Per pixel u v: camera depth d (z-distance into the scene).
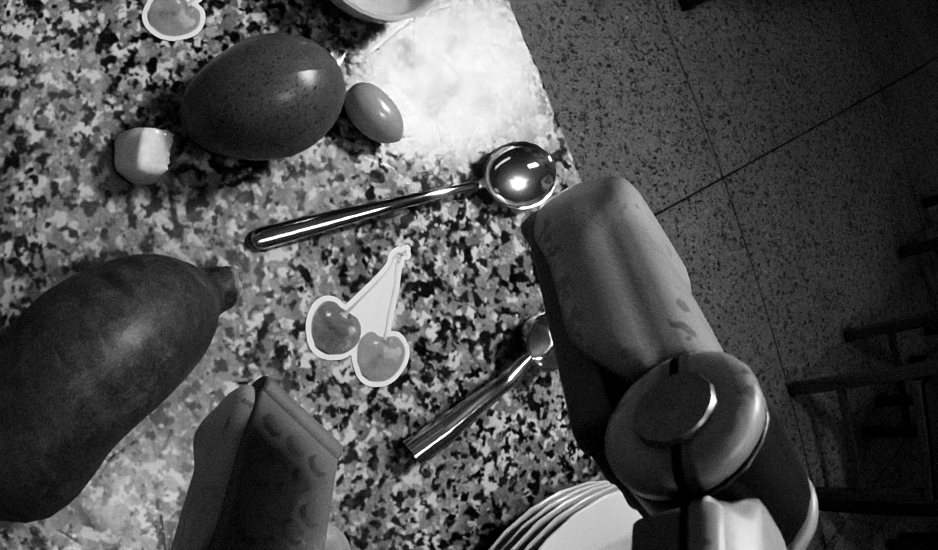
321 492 0.098
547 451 0.470
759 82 2.220
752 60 2.214
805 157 2.318
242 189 0.382
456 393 0.439
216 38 0.379
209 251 0.370
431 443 0.410
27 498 0.256
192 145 0.369
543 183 0.480
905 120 2.821
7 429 0.248
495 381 0.433
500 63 0.477
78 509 0.320
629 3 1.936
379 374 0.414
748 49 2.209
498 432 0.452
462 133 0.457
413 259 0.432
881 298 2.530
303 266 0.396
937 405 1.822
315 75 0.345
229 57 0.336
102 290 0.278
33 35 0.323
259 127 0.338
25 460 0.250
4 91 0.315
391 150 0.430
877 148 2.626
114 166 0.346
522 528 0.420
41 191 0.325
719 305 2.009
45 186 0.326
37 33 0.325
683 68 2.026
